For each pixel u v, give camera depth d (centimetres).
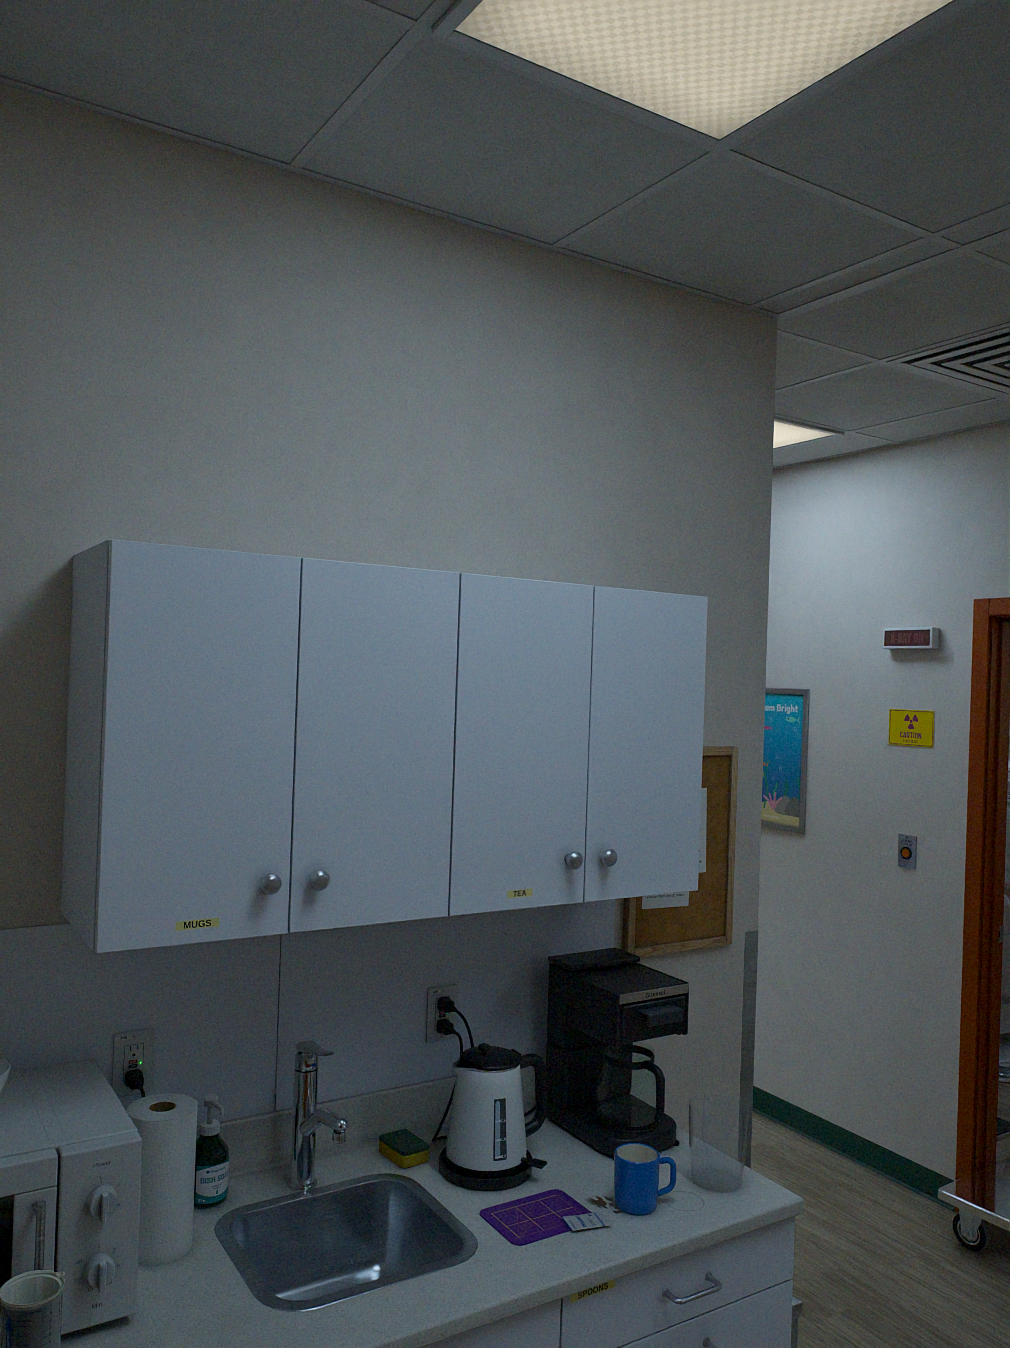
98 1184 147.3
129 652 156.4
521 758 194.1
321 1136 205.1
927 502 393.0
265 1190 190.3
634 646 208.1
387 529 212.9
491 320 225.5
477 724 188.9
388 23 154.9
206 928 163.1
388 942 213.4
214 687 163.3
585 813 202.1
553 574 235.1
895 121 176.7
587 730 202.1
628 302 245.5
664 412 251.8
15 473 175.9
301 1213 187.4
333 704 173.9
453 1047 221.9
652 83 166.5
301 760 171.1
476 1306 157.3
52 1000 179.4
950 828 380.4
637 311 247.0
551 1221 182.4
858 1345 294.4
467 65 164.8
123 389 185.1
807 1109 432.1
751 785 269.0
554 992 224.1
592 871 203.2
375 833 178.4
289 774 170.0
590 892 203.0
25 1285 135.4
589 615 202.0
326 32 157.5
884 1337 298.5
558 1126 222.0
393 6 150.9
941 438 388.8
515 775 193.4
